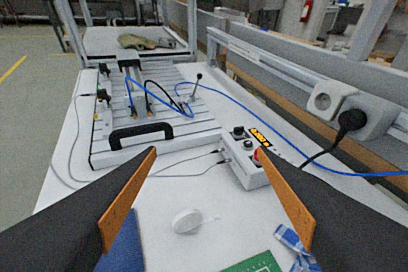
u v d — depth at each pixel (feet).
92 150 1.568
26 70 10.335
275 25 17.400
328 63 1.757
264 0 3.675
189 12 3.454
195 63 3.769
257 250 1.119
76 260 0.205
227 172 1.565
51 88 8.877
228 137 1.602
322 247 0.231
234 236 1.172
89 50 3.505
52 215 0.250
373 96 1.266
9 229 0.231
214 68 3.580
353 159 1.909
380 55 10.420
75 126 1.992
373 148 1.565
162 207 1.302
